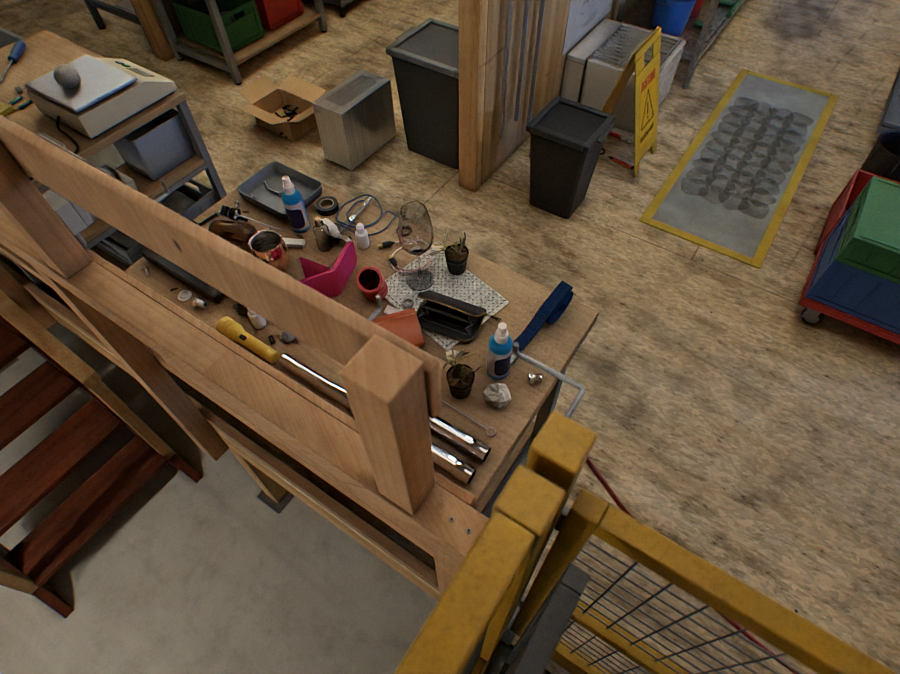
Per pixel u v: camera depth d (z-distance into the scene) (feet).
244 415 4.876
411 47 8.415
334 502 5.927
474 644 1.682
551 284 7.944
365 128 9.245
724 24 11.140
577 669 4.676
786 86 10.942
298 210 4.648
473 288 4.443
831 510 5.993
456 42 8.494
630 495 6.110
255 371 3.388
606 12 10.472
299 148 9.901
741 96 10.746
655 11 10.663
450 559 2.997
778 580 5.581
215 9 10.005
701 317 7.567
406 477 2.437
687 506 6.032
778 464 6.308
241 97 10.898
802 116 10.332
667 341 7.335
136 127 5.531
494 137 8.817
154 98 5.609
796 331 7.413
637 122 8.681
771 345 7.282
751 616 2.097
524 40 7.893
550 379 3.947
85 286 3.810
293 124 9.833
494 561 1.817
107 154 6.381
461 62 7.511
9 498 9.268
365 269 4.117
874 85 10.953
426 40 8.539
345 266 4.395
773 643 2.129
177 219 2.518
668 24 10.610
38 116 5.553
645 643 3.251
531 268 8.131
